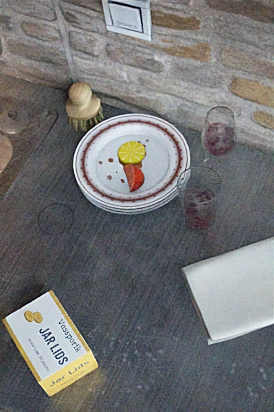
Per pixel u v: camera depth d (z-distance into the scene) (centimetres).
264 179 114.7
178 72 111.2
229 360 97.6
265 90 104.6
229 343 99.1
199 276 104.0
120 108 126.5
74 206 115.2
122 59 114.2
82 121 122.6
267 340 98.7
